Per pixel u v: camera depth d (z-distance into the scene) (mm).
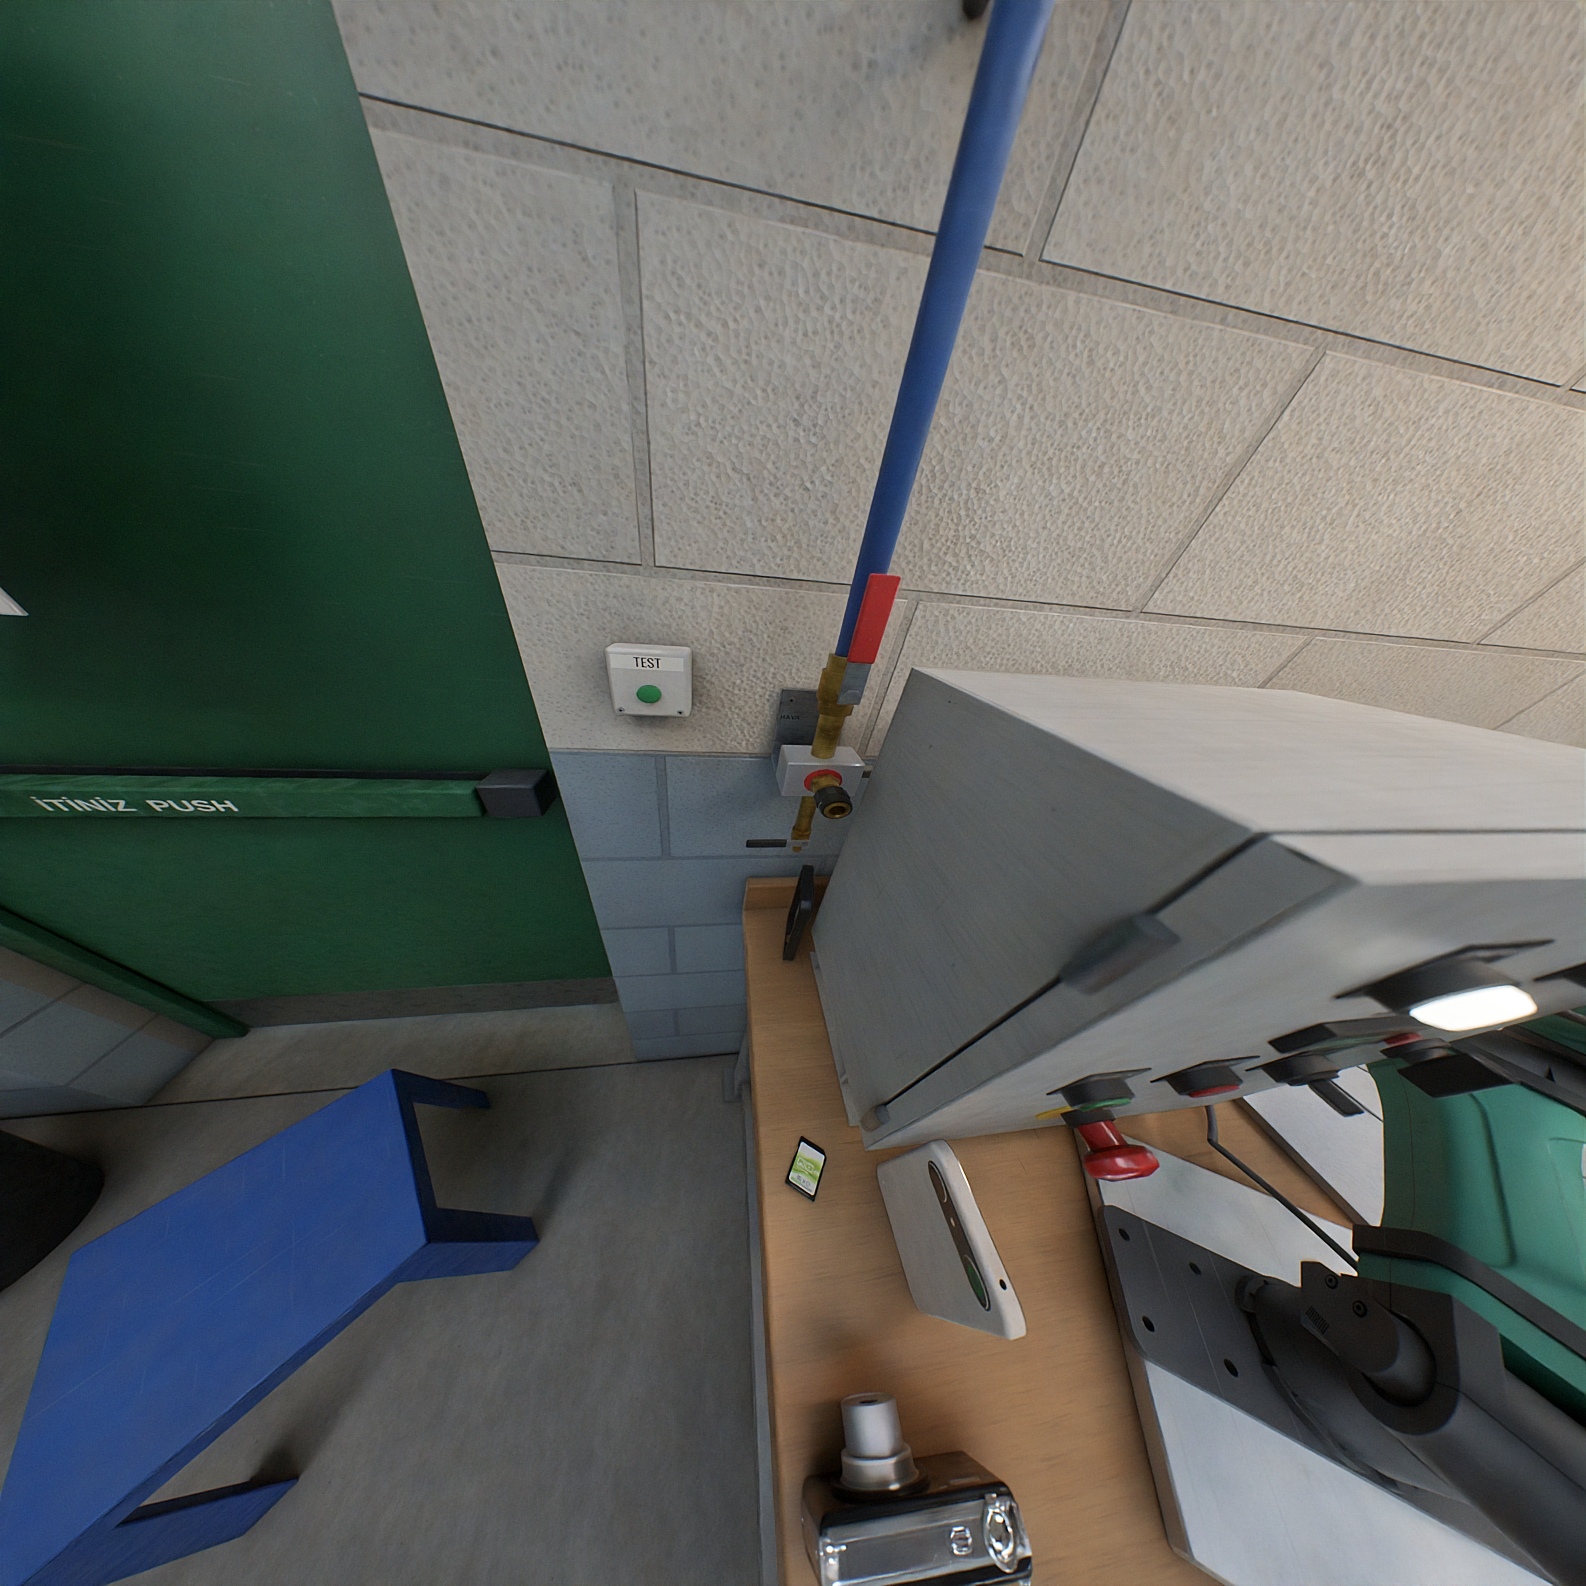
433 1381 564
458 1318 612
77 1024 715
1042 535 280
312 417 304
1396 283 215
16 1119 771
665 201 174
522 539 249
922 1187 237
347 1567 457
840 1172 298
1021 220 188
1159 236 196
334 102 225
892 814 253
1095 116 172
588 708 330
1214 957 90
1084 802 123
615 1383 574
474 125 158
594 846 441
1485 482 288
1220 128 177
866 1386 219
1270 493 277
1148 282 205
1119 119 173
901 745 245
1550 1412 159
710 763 382
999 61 127
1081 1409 218
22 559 341
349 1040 941
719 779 396
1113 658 352
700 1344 609
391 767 514
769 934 494
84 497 320
